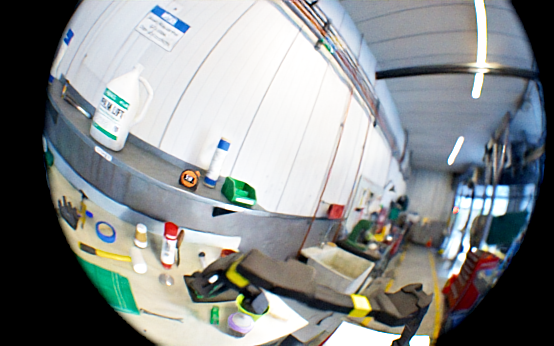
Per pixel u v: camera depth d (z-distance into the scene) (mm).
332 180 1442
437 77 1801
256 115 899
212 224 711
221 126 762
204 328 130
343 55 1435
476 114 1720
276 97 987
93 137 180
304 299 139
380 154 2412
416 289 129
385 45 1883
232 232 789
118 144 269
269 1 892
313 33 1114
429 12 1020
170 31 514
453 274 813
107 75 312
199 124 683
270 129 967
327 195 1403
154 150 523
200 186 524
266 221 957
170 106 579
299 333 313
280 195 1033
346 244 1495
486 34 553
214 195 510
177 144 609
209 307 243
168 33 509
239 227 823
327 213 1337
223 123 769
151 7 395
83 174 200
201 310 208
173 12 497
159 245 410
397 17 1369
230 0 705
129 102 286
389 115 2753
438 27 1106
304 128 1163
